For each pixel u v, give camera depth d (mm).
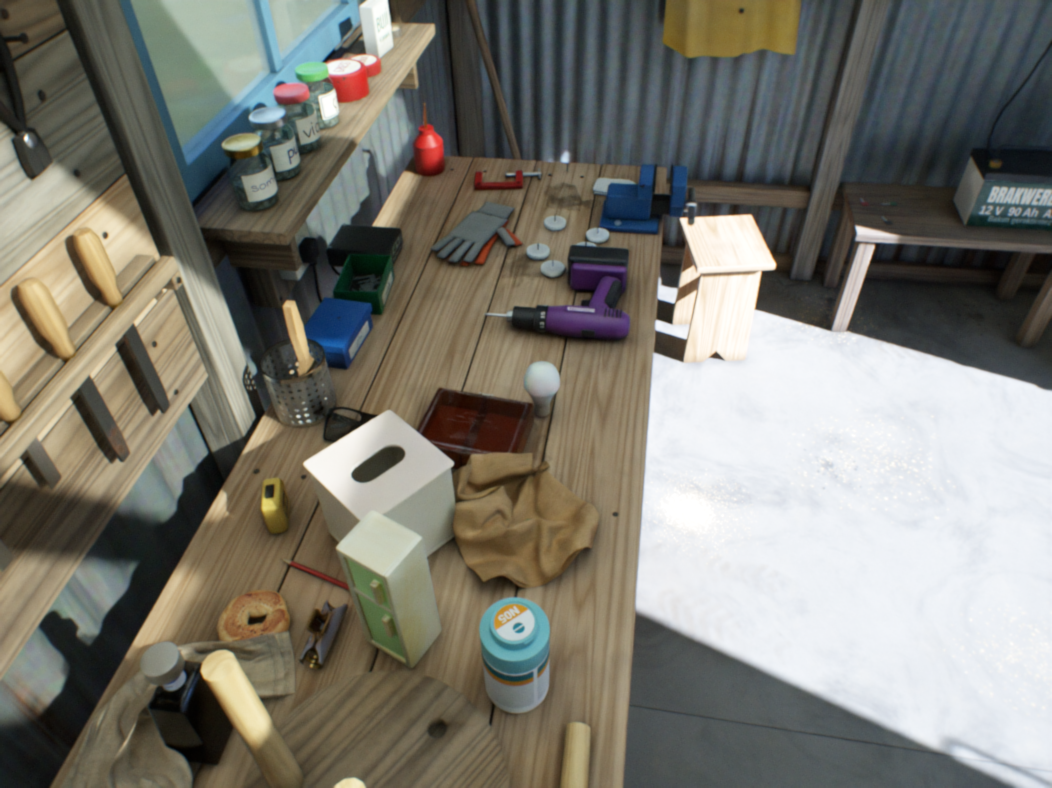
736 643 1953
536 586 1080
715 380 2656
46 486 893
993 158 2431
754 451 2416
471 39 2641
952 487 2288
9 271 810
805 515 2232
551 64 2747
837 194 2818
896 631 1962
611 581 1082
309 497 1210
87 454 956
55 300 878
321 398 1302
